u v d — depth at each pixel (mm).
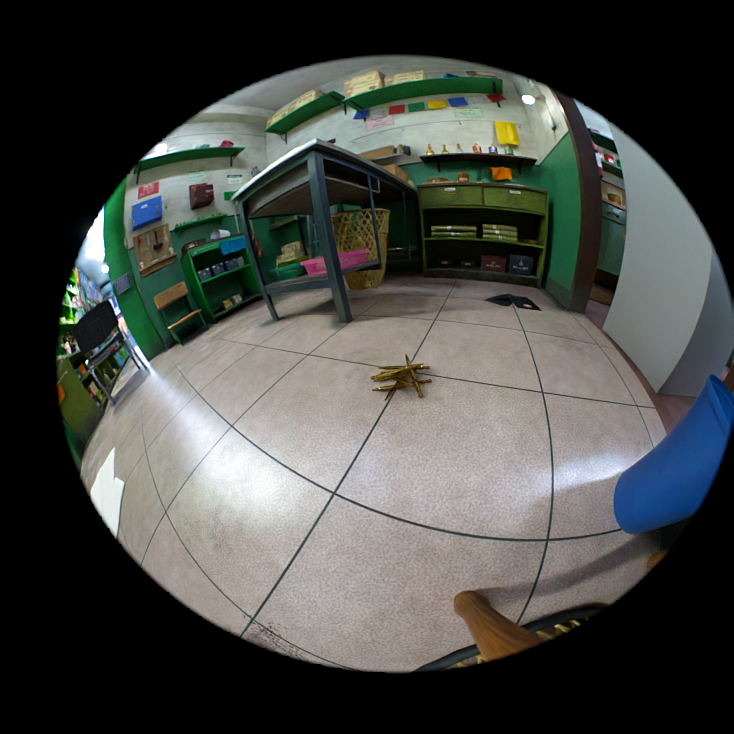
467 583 113
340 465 293
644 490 77
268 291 828
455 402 391
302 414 395
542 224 851
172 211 520
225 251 1055
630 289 372
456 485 249
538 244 1009
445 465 280
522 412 344
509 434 309
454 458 289
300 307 1098
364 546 177
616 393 318
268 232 1697
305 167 381
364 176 673
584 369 415
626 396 299
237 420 380
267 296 850
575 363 442
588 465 211
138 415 358
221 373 569
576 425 287
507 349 531
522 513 187
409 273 1644
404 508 227
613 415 273
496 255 1249
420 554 164
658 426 185
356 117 603
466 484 247
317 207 472
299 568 134
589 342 524
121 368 1073
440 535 185
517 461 262
